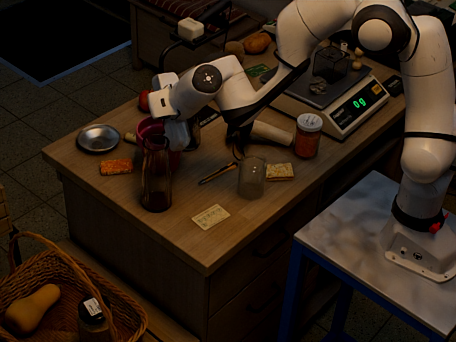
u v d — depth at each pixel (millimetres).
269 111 2186
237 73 1641
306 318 2603
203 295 1788
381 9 1406
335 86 2132
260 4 3650
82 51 4138
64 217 3085
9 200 3150
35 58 4054
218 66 1598
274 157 2013
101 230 2007
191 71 1576
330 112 2069
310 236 1833
